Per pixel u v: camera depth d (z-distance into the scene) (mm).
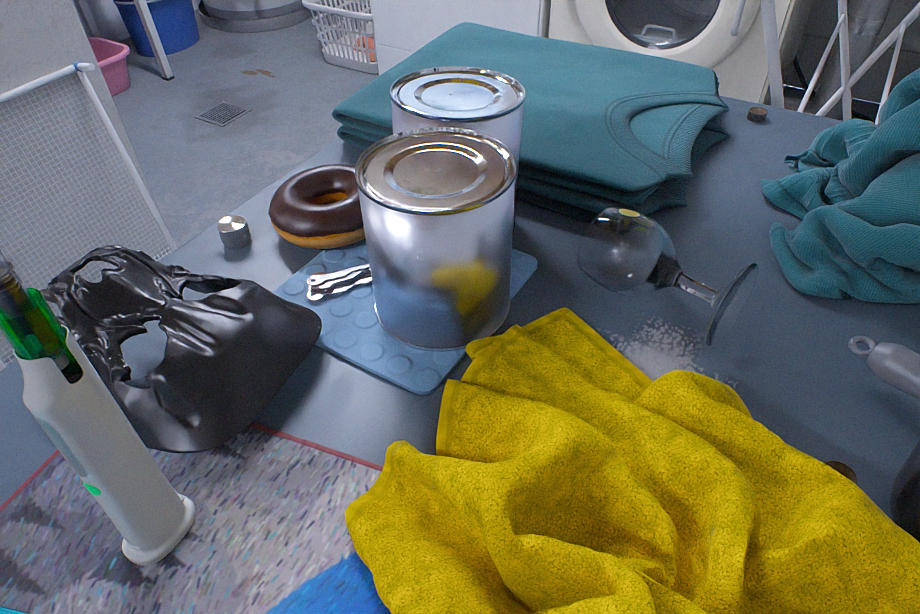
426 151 434
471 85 513
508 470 311
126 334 410
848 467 376
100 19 2954
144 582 342
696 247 543
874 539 316
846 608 314
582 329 468
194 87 2671
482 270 418
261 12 3081
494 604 308
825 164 586
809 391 428
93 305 413
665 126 640
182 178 2155
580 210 569
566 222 572
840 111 1973
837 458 391
